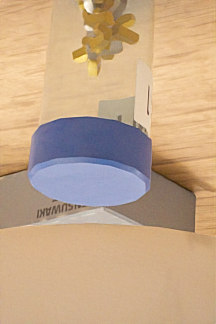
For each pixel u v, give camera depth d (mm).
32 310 64
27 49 223
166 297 66
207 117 250
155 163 281
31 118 258
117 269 69
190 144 266
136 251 72
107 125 172
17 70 233
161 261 71
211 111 246
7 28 215
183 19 206
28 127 264
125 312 64
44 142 174
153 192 281
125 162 171
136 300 66
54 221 275
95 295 66
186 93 238
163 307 65
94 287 67
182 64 224
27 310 64
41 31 215
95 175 174
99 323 63
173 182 292
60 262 70
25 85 240
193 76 230
